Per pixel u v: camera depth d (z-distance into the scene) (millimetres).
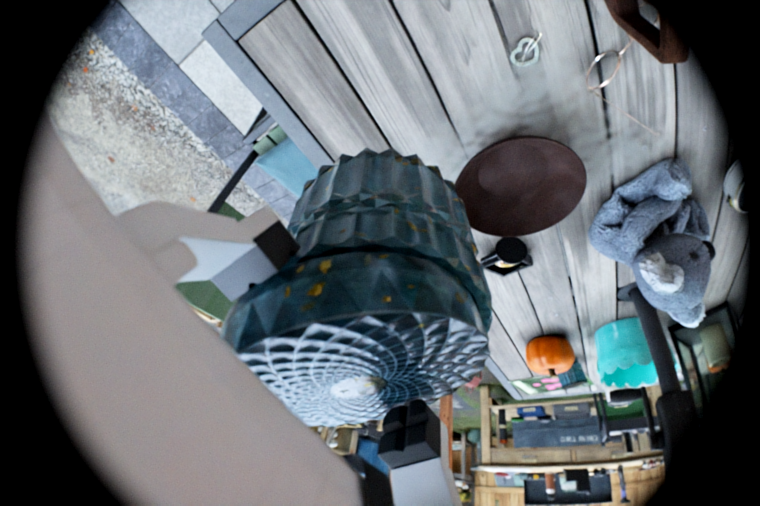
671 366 524
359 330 69
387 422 107
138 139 1410
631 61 322
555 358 794
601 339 775
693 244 367
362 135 450
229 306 784
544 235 559
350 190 107
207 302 746
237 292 79
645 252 407
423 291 72
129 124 1346
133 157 1501
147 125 1345
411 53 357
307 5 327
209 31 355
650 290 392
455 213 117
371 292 67
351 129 444
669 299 370
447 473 91
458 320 73
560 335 845
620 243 446
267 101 424
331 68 381
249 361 71
